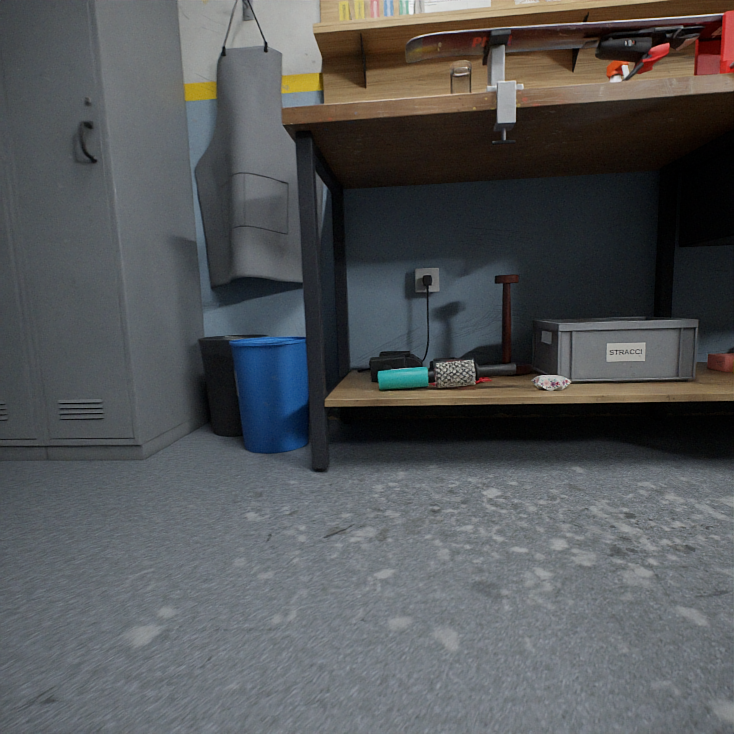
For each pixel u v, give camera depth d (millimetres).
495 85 1102
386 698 513
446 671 547
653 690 511
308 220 1134
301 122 1067
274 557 812
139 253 1376
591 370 1266
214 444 1515
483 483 1111
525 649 578
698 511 929
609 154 1376
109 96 1253
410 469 1222
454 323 1705
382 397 1185
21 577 778
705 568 735
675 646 574
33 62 1241
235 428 1592
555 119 1094
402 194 1662
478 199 1641
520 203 1630
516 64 1558
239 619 653
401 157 1336
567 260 1641
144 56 1426
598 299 1649
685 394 1102
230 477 1210
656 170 1570
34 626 653
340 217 1614
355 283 1719
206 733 478
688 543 811
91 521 980
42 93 1250
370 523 927
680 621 618
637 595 674
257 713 500
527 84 1563
